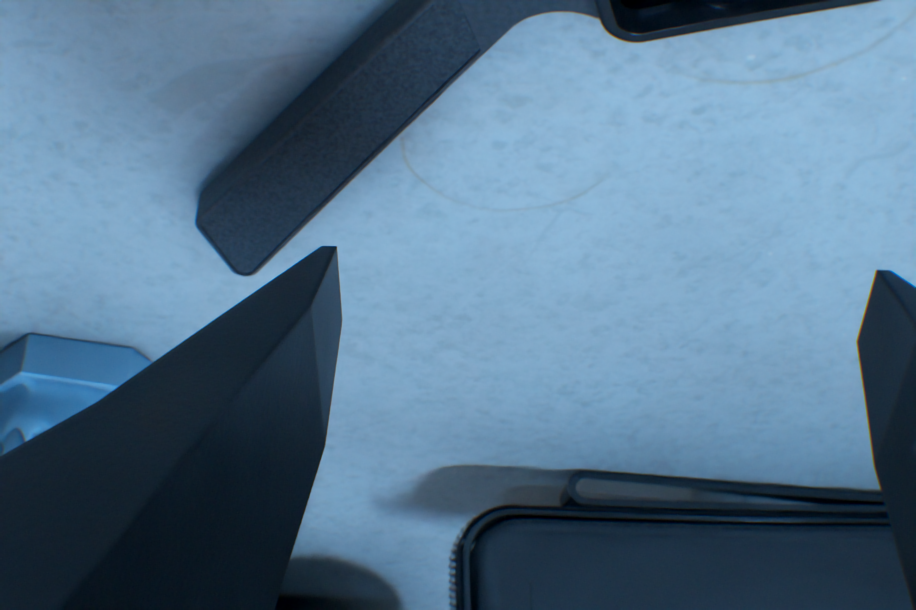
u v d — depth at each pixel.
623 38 0.220
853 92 0.247
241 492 0.099
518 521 0.376
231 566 0.099
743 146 0.263
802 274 0.302
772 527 0.390
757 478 0.399
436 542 0.446
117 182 0.277
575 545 0.375
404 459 0.390
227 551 0.097
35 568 0.071
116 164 0.272
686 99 0.251
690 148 0.264
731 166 0.269
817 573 0.383
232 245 0.280
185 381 0.096
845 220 0.283
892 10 0.227
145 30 0.237
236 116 0.258
